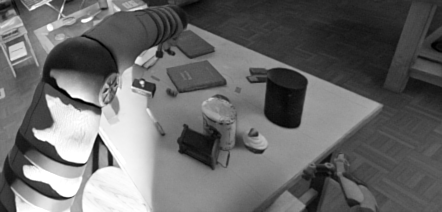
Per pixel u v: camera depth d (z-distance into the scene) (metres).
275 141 0.804
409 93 1.469
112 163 1.595
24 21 4.112
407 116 1.367
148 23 0.399
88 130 0.274
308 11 2.362
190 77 1.106
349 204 0.491
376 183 1.162
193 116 0.964
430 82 1.354
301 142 0.780
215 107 0.817
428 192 1.089
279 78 0.850
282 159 0.754
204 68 1.130
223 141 0.808
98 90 0.273
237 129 0.872
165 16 0.468
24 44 3.028
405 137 1.286
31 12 4.389
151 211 0.733
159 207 0.734
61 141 0.262
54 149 0.261
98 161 1.632
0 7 4.204
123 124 1.020
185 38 1.368
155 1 2.330
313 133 0.794
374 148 1.282
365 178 1.188
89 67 0.276
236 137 0.849
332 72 1.729
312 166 0.585
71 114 0.267
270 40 2.165
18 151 0.278
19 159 0.271
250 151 0.796
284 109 0.798
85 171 1.598
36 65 2.847
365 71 1.667
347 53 1.831
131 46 0.338
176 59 1.274
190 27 1.486
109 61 0.294
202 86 1.055
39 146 0.266
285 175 0.717
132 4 1.773
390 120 1.373
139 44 0.355
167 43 0.696
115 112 1.085
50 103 0.277
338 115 0.820
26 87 2.539
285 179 0.709
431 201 1.063
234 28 2.445
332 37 2.003
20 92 2.495
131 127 0.997
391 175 1.172
